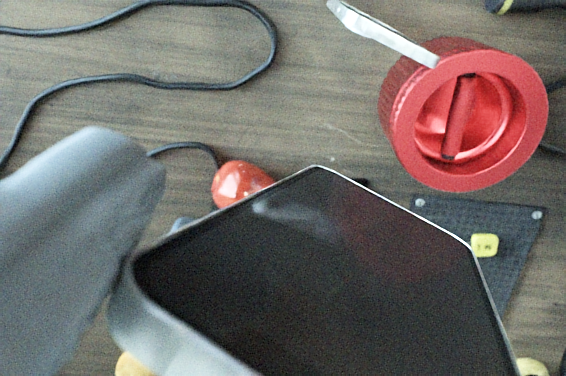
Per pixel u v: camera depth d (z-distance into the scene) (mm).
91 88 410
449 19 377
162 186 62
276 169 440
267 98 409
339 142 426
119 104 416
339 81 401
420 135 406
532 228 456
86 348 549
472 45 328
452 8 374
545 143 417
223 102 412
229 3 371
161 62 398
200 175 445
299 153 432
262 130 423
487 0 364
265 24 377
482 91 389
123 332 56
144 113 419
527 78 320
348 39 386
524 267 481
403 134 340
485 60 315
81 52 397
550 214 453
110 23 386
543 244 468
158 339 54
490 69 318
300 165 437
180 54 395
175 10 380
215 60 396
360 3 374
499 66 317
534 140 339
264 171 417
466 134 396
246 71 400
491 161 355
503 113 359
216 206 436
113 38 391
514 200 448
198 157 437
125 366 522
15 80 409
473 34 382
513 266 476
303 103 411
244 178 396
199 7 378
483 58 315
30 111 416
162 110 417
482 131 380
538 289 493
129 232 55
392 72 382
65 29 383
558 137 419
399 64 375
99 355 553
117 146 53
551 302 500
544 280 488
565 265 479
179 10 380
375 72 397
